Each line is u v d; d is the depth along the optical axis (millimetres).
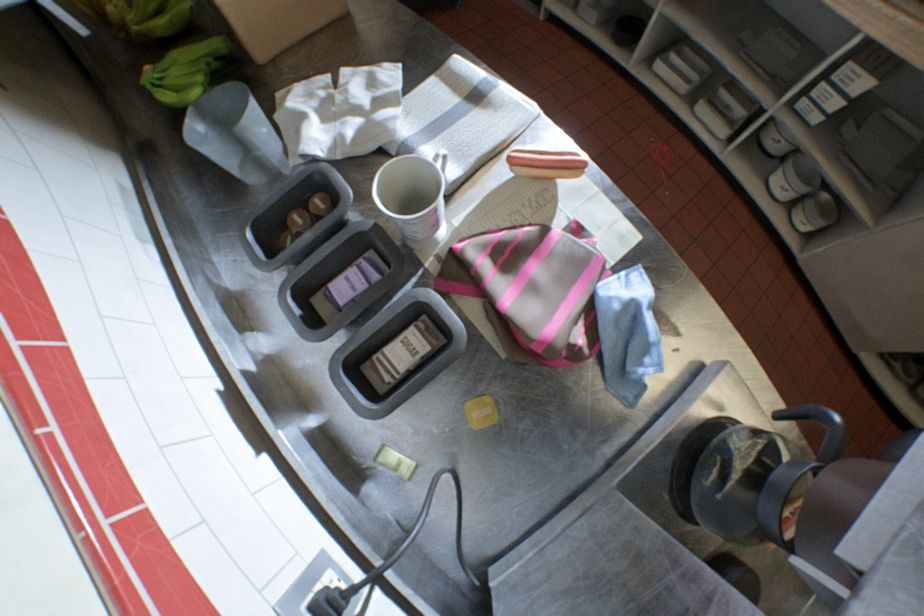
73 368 190
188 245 447
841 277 1162
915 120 1042
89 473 160
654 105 1598
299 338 486
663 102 1549
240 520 257
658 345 486
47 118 334
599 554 309
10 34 396
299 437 398
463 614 373
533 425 470
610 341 470
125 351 256
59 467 150
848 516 173
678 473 405
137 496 177
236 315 463
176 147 542
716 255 1463
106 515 154
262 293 496
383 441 464
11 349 165
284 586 239
